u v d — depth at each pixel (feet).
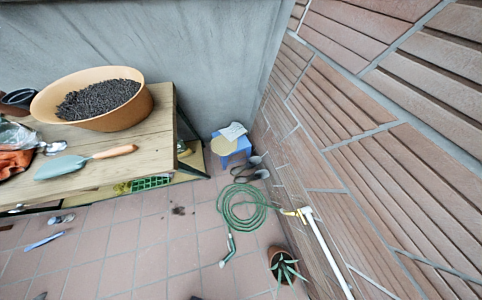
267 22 1.446
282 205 2.684
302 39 1.164
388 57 0.654
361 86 0.809
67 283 2.605
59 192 1.003
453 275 0.621
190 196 3.515
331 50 0.923
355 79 0.832
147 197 3.498
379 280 1.000
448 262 0.632
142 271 2.705
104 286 2.585
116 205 3.392
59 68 1.417
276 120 2.025
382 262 0.939
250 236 3.035
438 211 0.618
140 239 2.999
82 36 1.215
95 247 2.916
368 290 1.117
